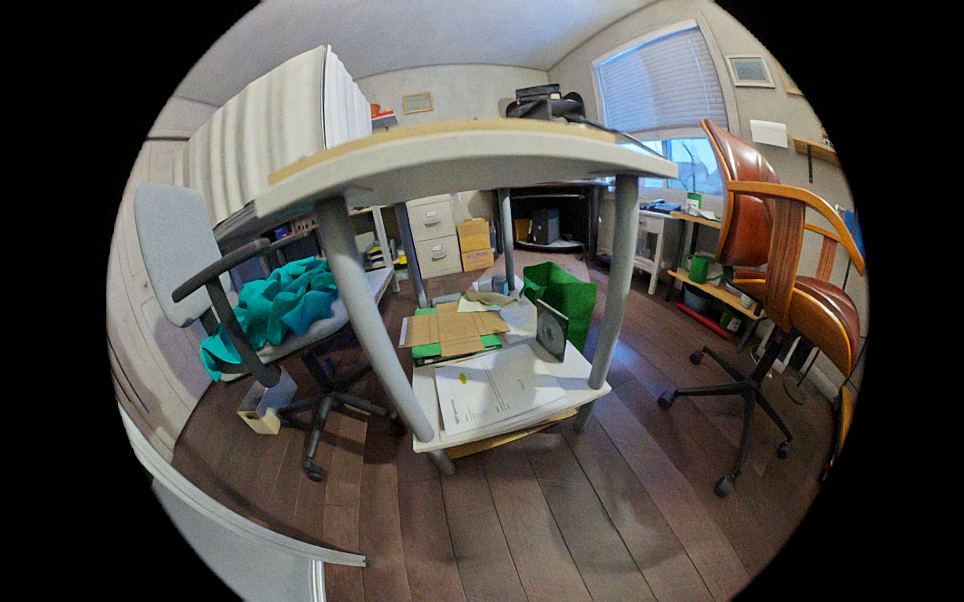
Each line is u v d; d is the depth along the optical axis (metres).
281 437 0.537
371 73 1.266
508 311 0.799
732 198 0.255
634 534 0.257
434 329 0.699
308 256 2.075
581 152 0.175
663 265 1.231
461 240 1.851
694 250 1.012
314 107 0.448
